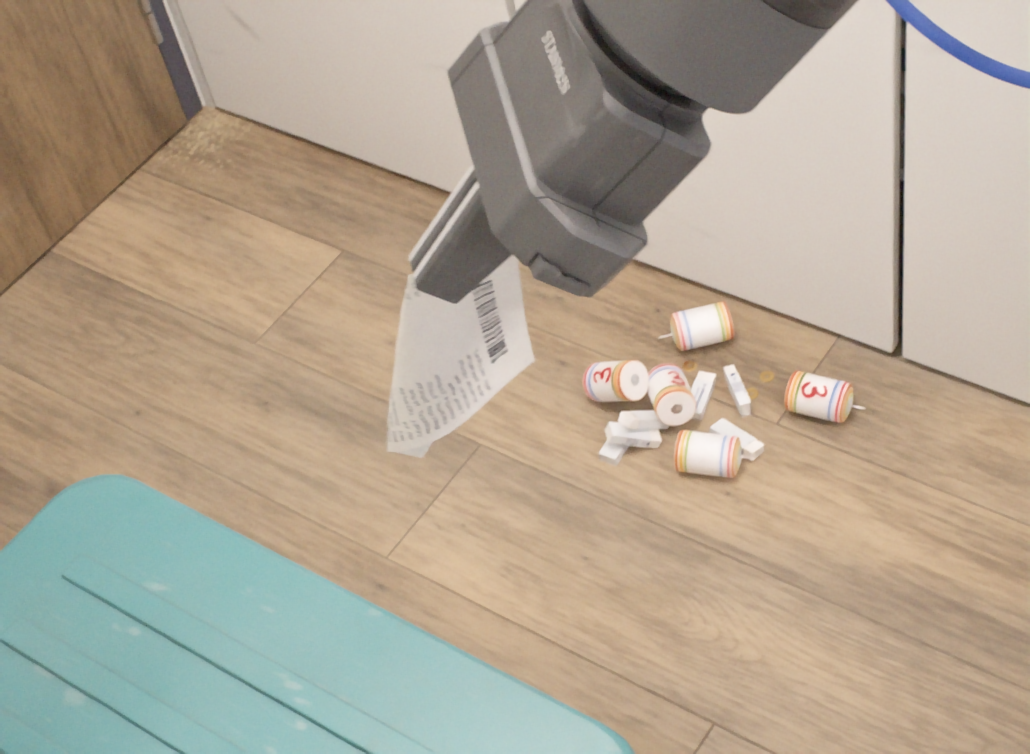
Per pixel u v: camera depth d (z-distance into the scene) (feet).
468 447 7.135
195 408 7.528
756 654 6.266
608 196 1.956
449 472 7.062
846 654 6.208
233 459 7.296
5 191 8.000
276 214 8.298
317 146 8.591
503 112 2.007
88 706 3.691
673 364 7.260
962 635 6.185
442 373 2.273
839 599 6.366
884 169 6.342
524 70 2.013
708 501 6.757
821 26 1.852
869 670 6.150
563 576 6.629
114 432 7.509
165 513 4.017
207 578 3.870
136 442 7.449
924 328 6.832
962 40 5.706
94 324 7.986
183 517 4.000
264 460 7.264
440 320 2.240
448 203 2.134
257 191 8.434
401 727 3.535
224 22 8.269
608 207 1.969
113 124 8.421
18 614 3.887
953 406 6.878
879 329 7.000
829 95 6.242
